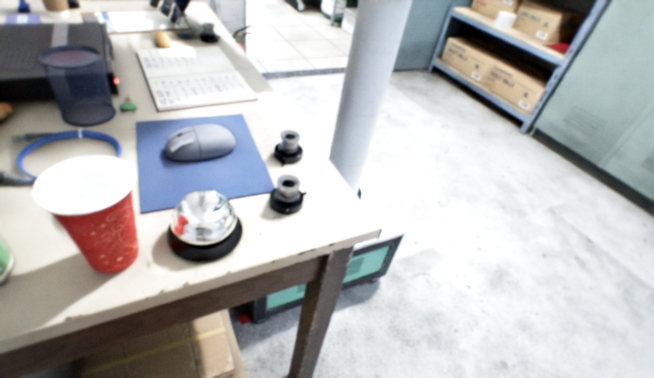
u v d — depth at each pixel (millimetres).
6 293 344
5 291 345
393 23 795
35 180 455
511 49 2711
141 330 444
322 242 441
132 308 360
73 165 339
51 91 591
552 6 2242
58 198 332
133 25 901
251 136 592
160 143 547
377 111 958
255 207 472
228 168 522
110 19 913
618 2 1751
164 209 447
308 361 745
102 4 1006
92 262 356
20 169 456
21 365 391
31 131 536
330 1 3648
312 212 478
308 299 613
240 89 699
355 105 933
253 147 569
